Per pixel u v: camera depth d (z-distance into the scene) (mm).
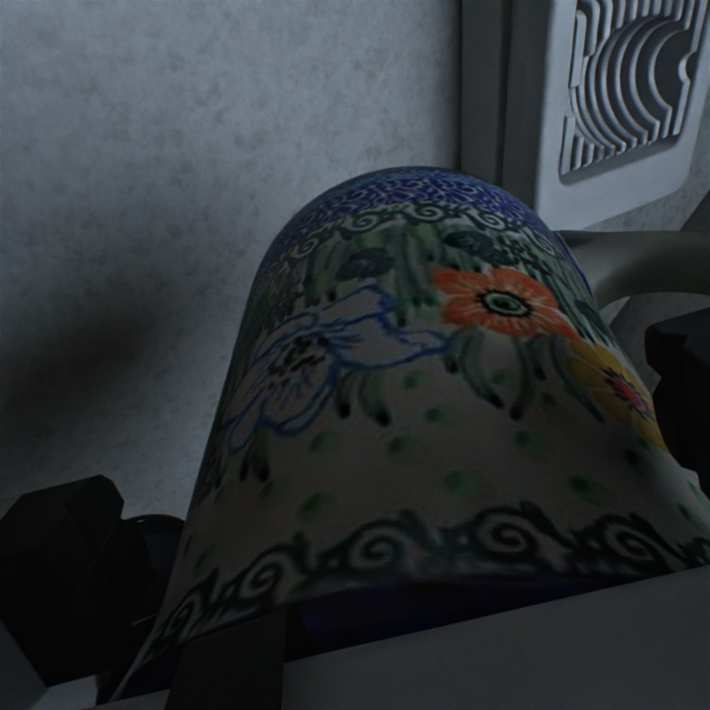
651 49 263
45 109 201
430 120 272
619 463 74
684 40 256
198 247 250
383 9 238
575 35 225
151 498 302
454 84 269
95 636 72
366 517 66
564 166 254
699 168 379
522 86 244
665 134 274
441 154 284
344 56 240
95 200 222
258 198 252
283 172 251
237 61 222
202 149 231
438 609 54
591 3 223
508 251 110
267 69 228
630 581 56
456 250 106
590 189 267
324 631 55
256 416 90
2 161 203
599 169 271
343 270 107
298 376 90
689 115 274
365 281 102
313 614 56
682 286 129
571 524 63
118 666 248
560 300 103
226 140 234
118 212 228
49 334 238
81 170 215
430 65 259
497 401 78
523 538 60
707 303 399
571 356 89
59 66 197
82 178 217
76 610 72
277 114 238
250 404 94
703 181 388
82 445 269
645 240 128
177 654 62
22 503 79
